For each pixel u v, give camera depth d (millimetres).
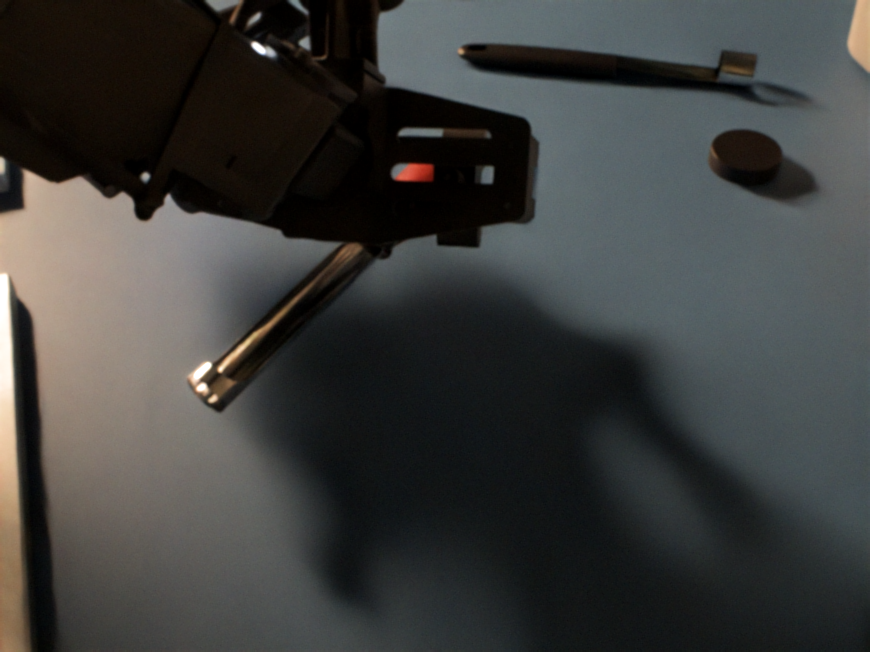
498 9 810
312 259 621
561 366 562
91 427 537
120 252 626
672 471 515
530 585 473
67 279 611
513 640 455
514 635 457
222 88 332
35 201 659
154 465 520
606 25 793
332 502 505
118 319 589
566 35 784
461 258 620
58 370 563
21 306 597
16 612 450
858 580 473
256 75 335
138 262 620
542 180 668
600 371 559
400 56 767
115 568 481
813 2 812
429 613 464
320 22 442
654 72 741
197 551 487
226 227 641
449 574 477
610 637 456
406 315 589
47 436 533
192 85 324
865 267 611
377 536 491
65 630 461
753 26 789
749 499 503
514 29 790
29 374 562
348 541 490
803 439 527
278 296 600
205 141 342
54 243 632
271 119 346
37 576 479
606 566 479
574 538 490
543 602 467
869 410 539
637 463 518
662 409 541
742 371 558
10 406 527
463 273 611
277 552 486
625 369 560
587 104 724
